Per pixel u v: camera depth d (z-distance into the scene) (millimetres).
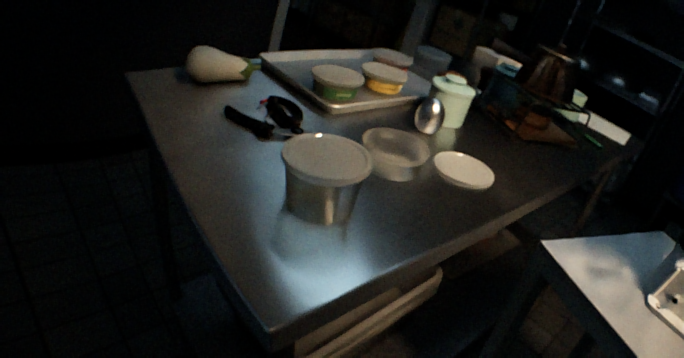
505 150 927
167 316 1003
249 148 544
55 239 962
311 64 912
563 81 1001
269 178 511
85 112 1193
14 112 1044
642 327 626
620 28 2610
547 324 1810
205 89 623
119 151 1394
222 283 371
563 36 2728
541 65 987
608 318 613
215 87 644
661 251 886
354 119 761
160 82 572
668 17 2757
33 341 745
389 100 845
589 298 638
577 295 656
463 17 2744
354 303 439
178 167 436
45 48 1024
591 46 3103
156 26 1272
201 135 513
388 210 568
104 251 1020
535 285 746
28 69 1020
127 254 1069
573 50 3182
